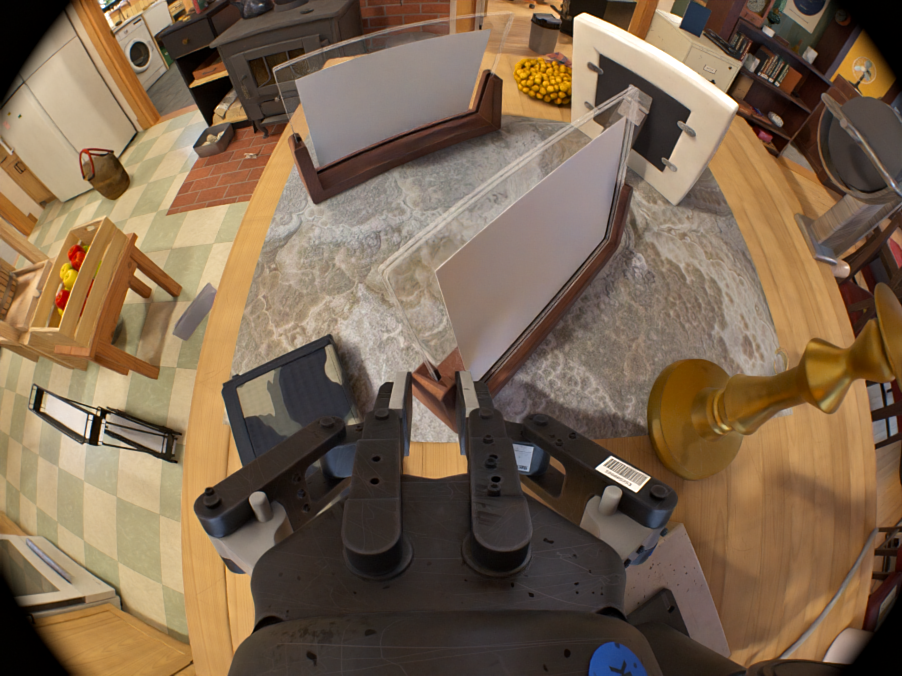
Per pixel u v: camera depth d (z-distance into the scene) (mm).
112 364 995
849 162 158
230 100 1552
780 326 235
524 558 61
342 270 236
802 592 144
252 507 73
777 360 221
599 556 61
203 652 131
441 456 196
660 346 222
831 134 170
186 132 1715
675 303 235
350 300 228
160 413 1046
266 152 1561
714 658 81
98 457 942
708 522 178
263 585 51
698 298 238
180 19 917
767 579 155
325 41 1083
